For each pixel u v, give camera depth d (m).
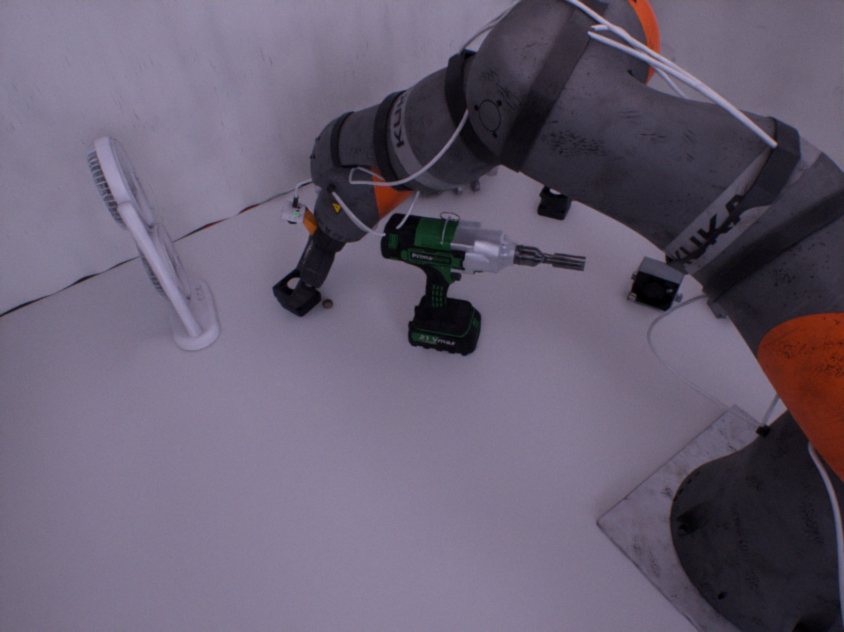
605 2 0.456
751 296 0.430
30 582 0.734
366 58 1.221
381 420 0.868
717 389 0.866
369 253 1.139
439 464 0.811
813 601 0.567
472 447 0.826
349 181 0.753
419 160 0.642
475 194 1.252
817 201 0.398
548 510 0.755
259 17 1.042
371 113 0.708
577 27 0.431
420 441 0.839
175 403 0.916
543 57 0.431
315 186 1.197
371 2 1.150
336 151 0.739
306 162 1.293
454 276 0.851
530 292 1.034
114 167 0.777
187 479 0.821
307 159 1.289
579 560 0.708
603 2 0.455
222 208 1.231
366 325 1.005
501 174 1.298
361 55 1.207
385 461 0.820
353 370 0.938
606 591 0.682
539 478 0.787
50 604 0.713
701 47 1.220
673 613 0.660
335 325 1.010
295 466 0.824
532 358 0.931
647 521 0.725
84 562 0.747
